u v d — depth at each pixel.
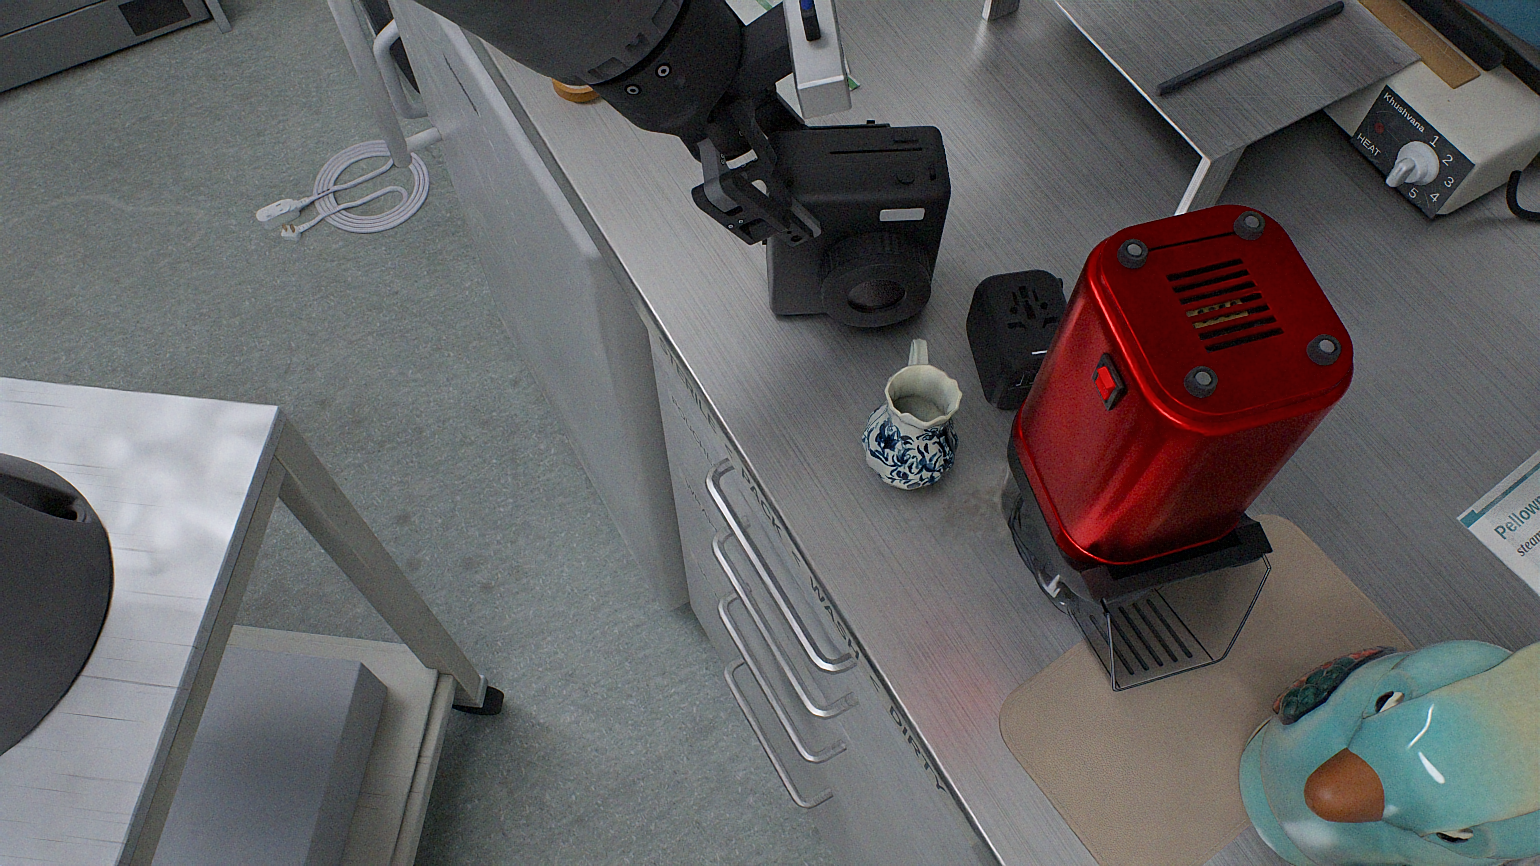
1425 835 0.456
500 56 0.876
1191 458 0.479
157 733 0.747
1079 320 0.508
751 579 1.012
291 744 1.209
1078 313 0.507
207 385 1.778
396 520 1.676
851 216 0.677
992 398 0.721
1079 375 0.521
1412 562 0.690
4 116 2.027
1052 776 0.627
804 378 0.746
